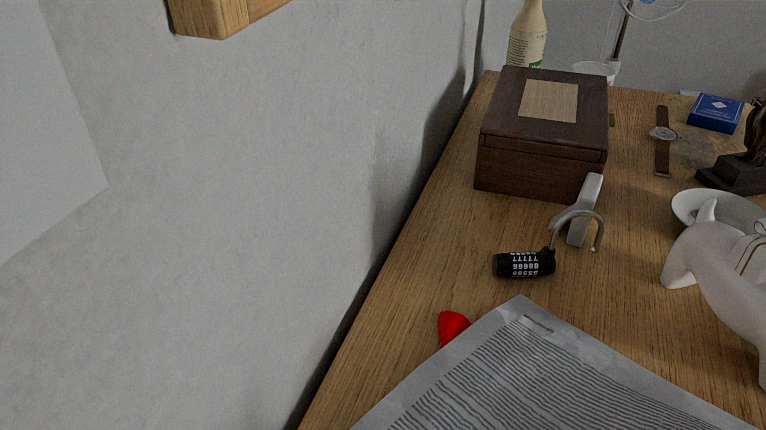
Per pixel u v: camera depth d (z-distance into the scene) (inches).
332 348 20.19
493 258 22.13
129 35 7.92
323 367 19.64
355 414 17.22
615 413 16.13
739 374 18.38
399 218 26.03
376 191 21.46
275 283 14.35
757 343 17.83
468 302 21.11
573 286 21.80
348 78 16.28
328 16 14.11
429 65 25.50
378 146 20.51
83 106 7.41
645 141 31.29
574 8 71.62
